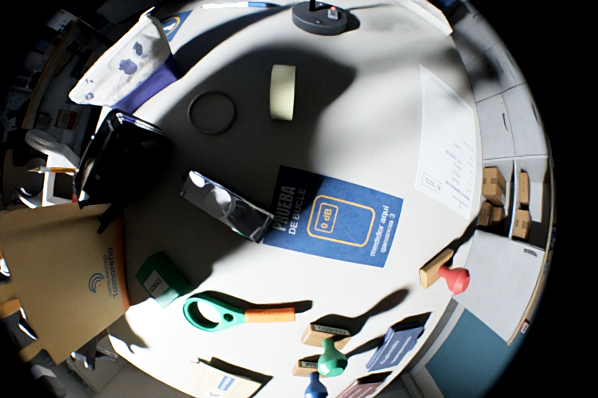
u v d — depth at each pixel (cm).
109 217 13.9
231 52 17.1
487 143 51.9
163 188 19.6
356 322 18.8
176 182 19.4
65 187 23.7
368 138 16.7
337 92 16.5
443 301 17.0
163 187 19.6
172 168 19.3
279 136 17.7
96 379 36.0
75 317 10.1
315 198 17.9
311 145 17.5
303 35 15.9
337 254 18.2
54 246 8.8
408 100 15.4
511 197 42.2
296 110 17.3
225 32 16.8
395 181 16.8
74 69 55.1
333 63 16.1
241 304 20.0
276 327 19.9
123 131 12.9
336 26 13.5
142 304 22.2
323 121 17.1
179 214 19.7
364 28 14.5
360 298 18.4
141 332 23.3
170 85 18.3
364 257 17.9
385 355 17.1
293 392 21.4
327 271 18.5
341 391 20.5
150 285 18.1
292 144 17.7
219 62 17.4
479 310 40.0
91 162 10.7
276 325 19.9
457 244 16.1
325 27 13.8
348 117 16.7
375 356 18.1
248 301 19.8
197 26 16.9
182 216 19.7
